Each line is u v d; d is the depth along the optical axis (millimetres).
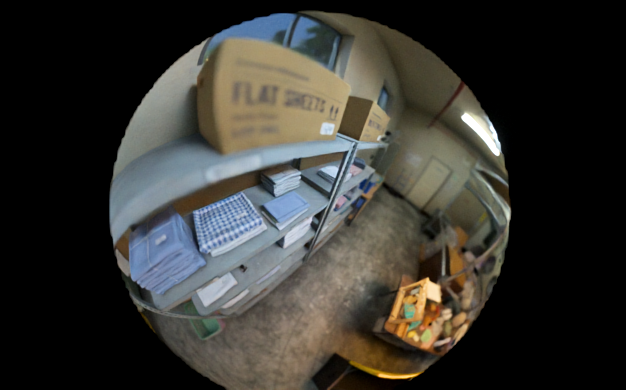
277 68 162
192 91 235
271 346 916
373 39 408
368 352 921
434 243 2045
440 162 2720
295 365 767
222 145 205
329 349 977
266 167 843
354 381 545
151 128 180
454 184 2591
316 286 1622
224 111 162
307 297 1484
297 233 965
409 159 3484
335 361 763
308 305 1403
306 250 1476
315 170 1195
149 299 558
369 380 509
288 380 567
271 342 956
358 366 502
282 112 256
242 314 1128
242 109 185
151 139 208
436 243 1943
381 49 567
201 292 546
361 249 2244
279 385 472
